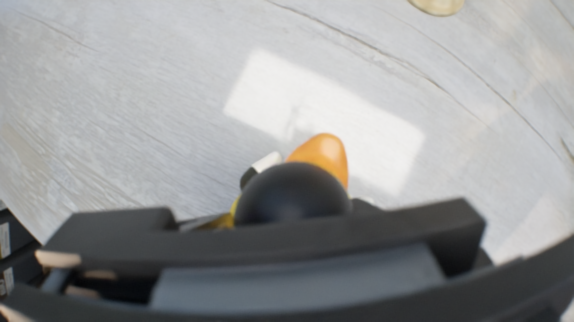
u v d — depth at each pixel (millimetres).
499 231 222
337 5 204
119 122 222
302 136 219
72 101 222
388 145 217
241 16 208
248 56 212
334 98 214
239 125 219
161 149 224
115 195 231
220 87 216
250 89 215
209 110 219
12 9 207
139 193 230
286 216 63
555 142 207
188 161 224
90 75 218
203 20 209
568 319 238
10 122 228
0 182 240
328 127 217
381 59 208
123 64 216
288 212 63
